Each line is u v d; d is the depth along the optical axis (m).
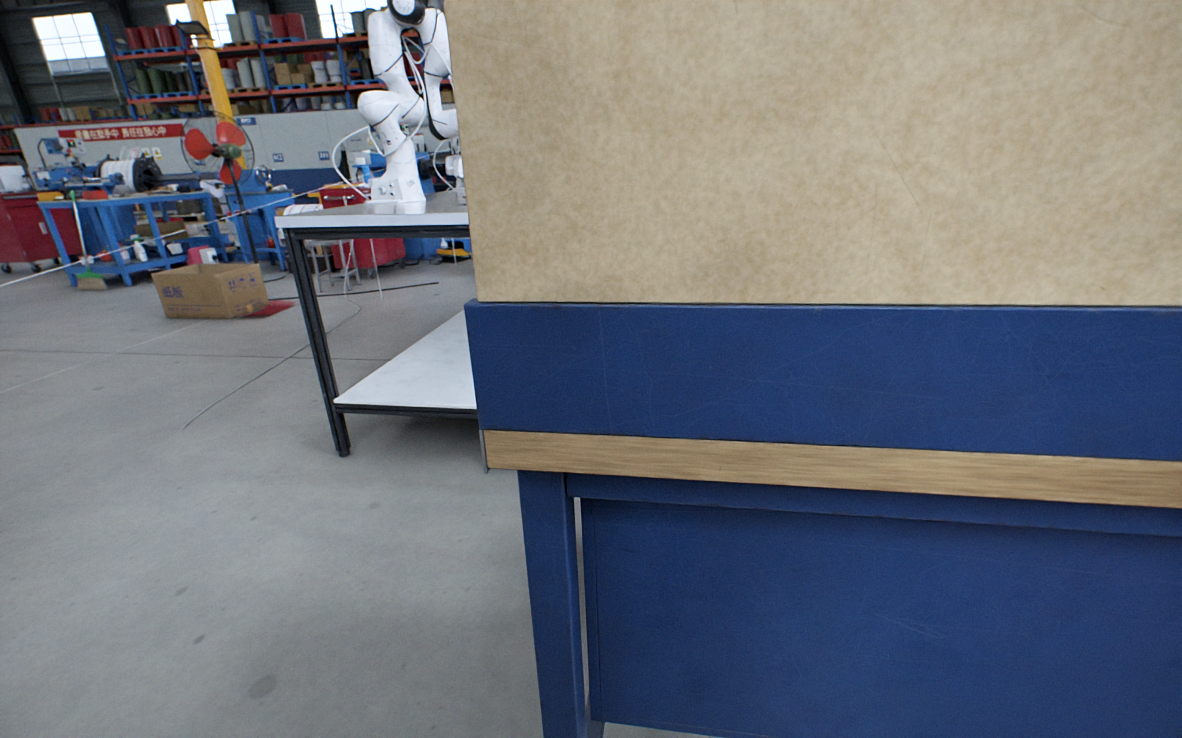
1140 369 0.324
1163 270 0.305
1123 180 0.292
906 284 0.329
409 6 1.819
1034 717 0.510
